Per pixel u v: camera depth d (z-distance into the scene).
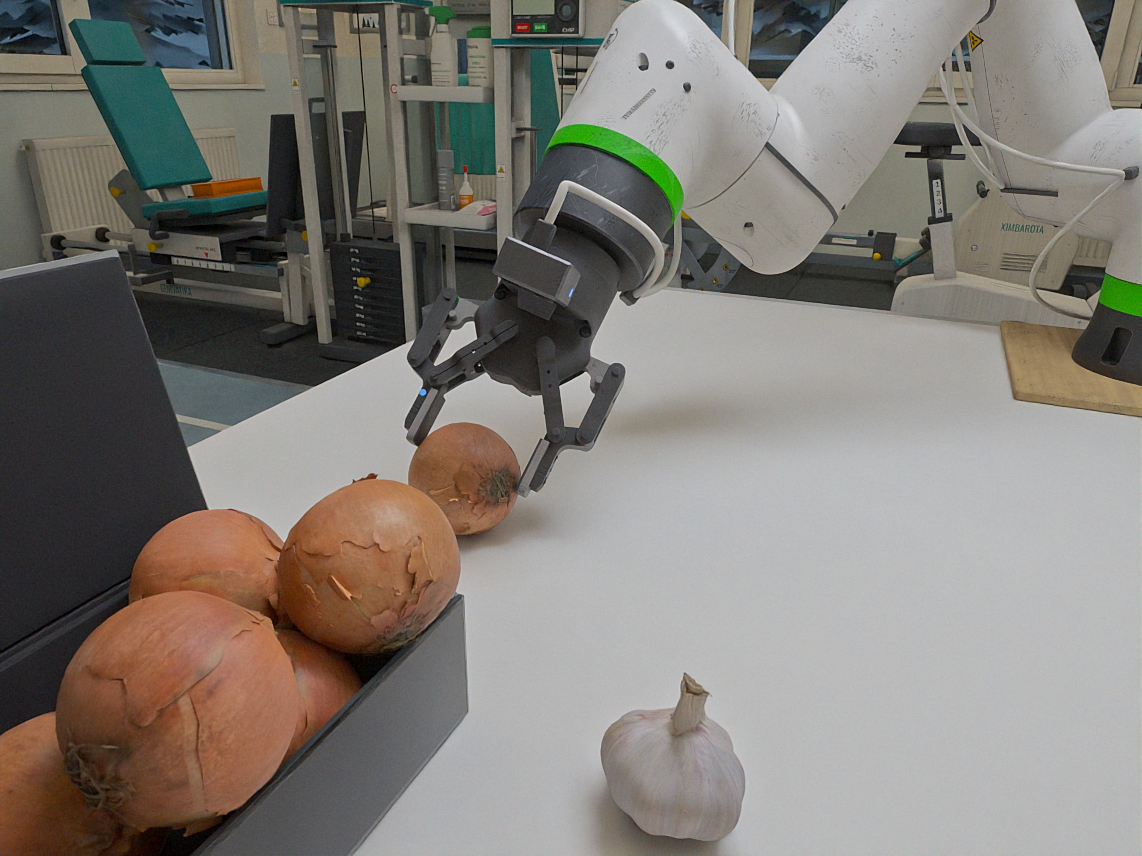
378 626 0.322
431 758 0.375
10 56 3.747
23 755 0.270
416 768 0.361
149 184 3.343
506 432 0.721
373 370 0.867
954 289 2.382
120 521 0.381
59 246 3.732
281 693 0.263
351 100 5.767
